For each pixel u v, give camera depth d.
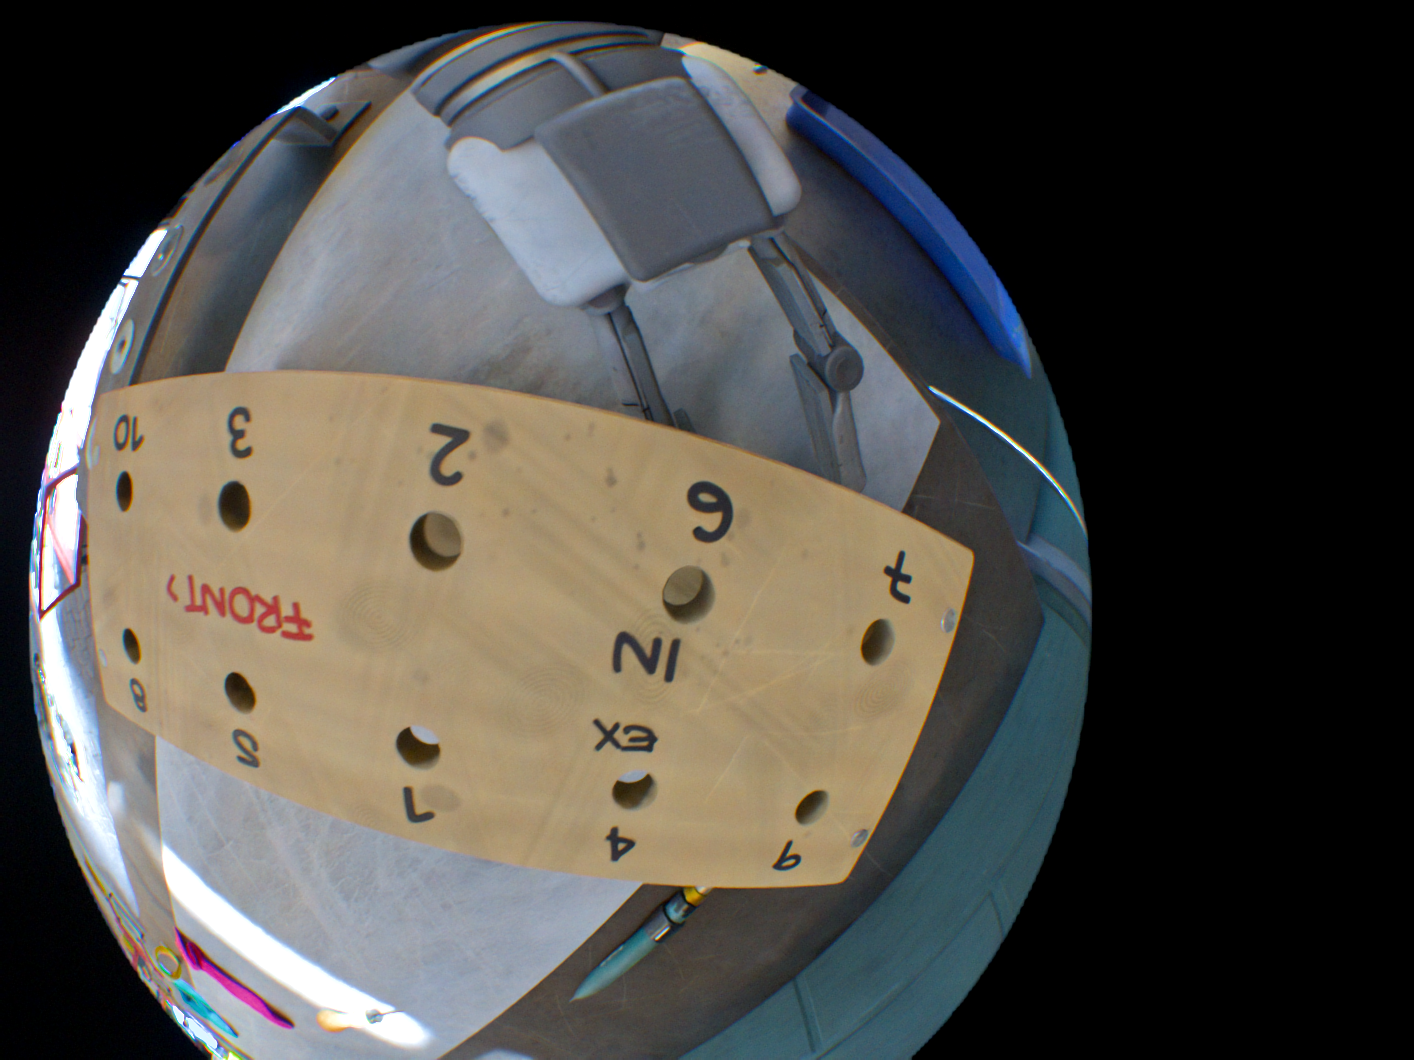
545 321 0.207
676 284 0.199
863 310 0.197
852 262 0.236
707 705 0.119
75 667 1.333
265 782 0.131
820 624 0.112
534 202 0.082
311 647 0.117
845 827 0.133
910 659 0.115
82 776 1.567
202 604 0.113
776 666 0.116
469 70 0.053
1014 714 0.261
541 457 0.103
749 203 0.064
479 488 0.105
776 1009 0.351
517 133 0.067
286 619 0.114
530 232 0.087
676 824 0.130
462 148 0.072
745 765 0.124
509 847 0.134
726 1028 0.385
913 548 0.106
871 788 0.128
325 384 0.097
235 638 0.116
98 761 1.493
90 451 0.145
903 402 0.208
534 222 0.086
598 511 0.106
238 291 0.196
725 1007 0.368
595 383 0.215
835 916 0.328
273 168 0.167
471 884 0.306
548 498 0.105
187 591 0.113
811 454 0.221
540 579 0.110
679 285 0.199
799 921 0.327
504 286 0.201
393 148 0.172
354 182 0.178
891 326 0.247
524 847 0.133
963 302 0.227
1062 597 0.221
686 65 0.051
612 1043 0.387
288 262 0.191
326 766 0.127
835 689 0.118
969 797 0.281
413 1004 0.366
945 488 0.223
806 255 0.190
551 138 0.057
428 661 0.117
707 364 0.210
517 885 0.304
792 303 0.110
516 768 0.125
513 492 0.105
